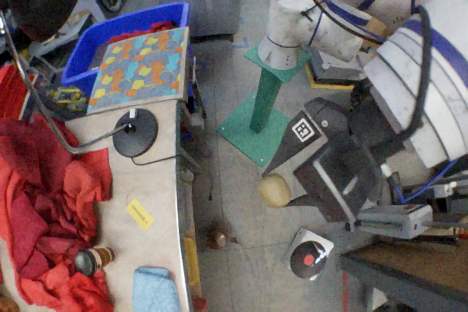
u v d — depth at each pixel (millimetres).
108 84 608
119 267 425
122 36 1006
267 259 1252
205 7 1348
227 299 1147
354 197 83
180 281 427
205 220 1329
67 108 1469
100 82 611
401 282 584
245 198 1386
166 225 474
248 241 1292
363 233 1305
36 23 138
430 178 1457
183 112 733
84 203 400
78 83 907
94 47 1107
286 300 1147
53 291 316
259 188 228
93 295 336
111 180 503
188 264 864
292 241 1296
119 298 393
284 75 695
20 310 285
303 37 525
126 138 514
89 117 566
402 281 581
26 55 1193
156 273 416
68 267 356
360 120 115
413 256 760
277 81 839
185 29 699
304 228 1325
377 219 970
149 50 659
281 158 202
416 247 842
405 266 699
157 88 601
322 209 95
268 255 1262
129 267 428
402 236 733
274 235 1308
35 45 1316
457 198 899
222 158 1472
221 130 1528
